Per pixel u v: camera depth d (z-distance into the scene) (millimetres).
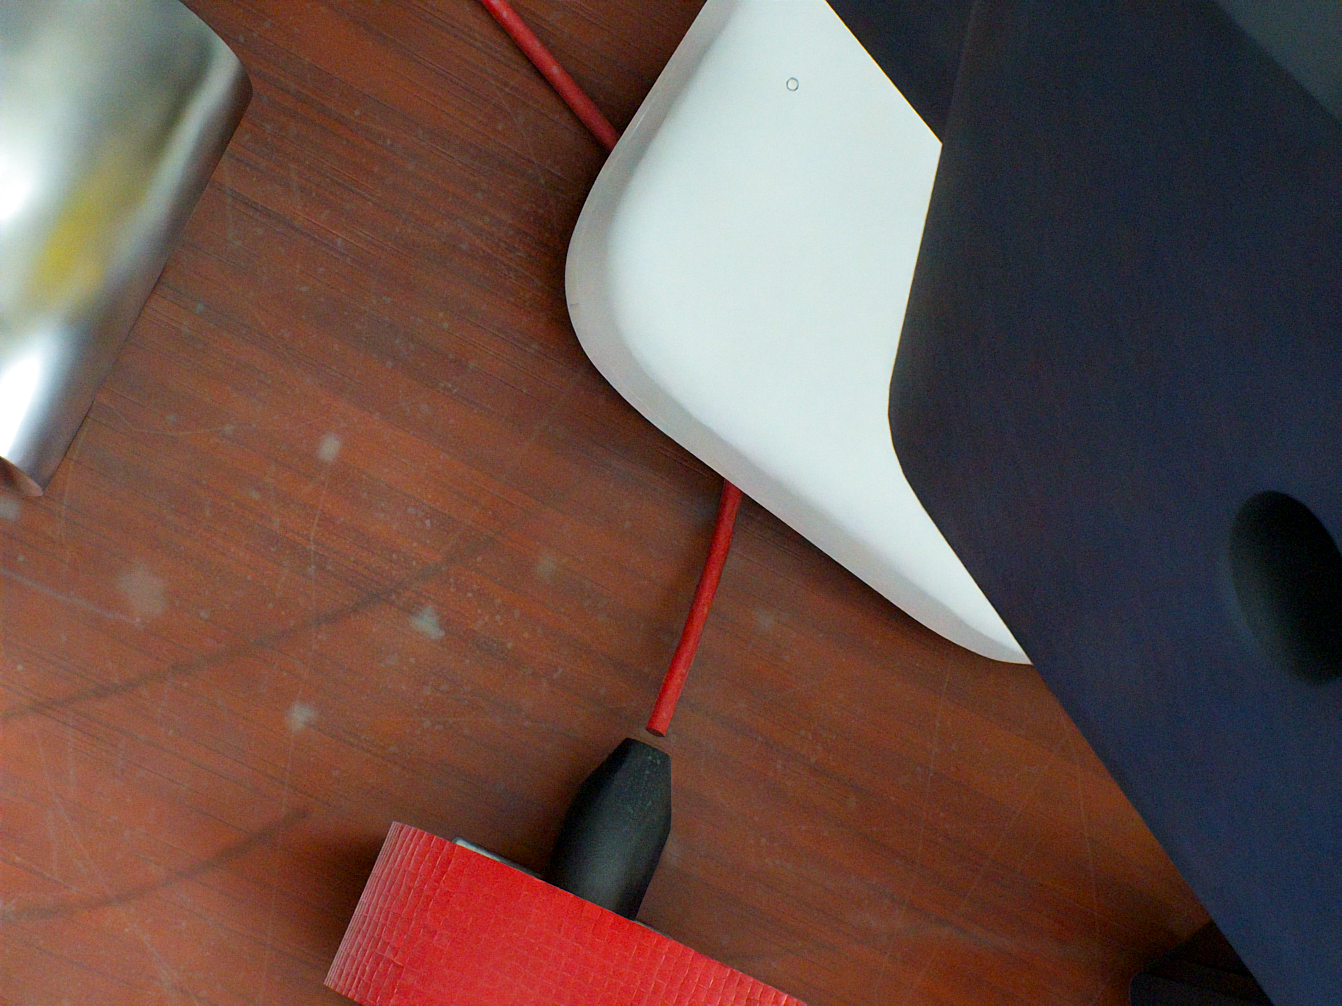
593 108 325
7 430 257
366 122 317
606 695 324
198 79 266
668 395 310
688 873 326
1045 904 344
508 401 322
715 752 329
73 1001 298
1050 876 345
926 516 315
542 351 324
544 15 326
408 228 318
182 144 267
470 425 320
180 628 305
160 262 273
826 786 334
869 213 314
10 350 255
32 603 299
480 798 317
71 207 257
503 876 275
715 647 330
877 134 315
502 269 322
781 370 309
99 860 300
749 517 333
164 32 262
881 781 337
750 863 330
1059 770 347
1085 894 347
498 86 324
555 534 323
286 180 313
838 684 336
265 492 310
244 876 306
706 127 308
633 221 306
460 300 320
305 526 311
